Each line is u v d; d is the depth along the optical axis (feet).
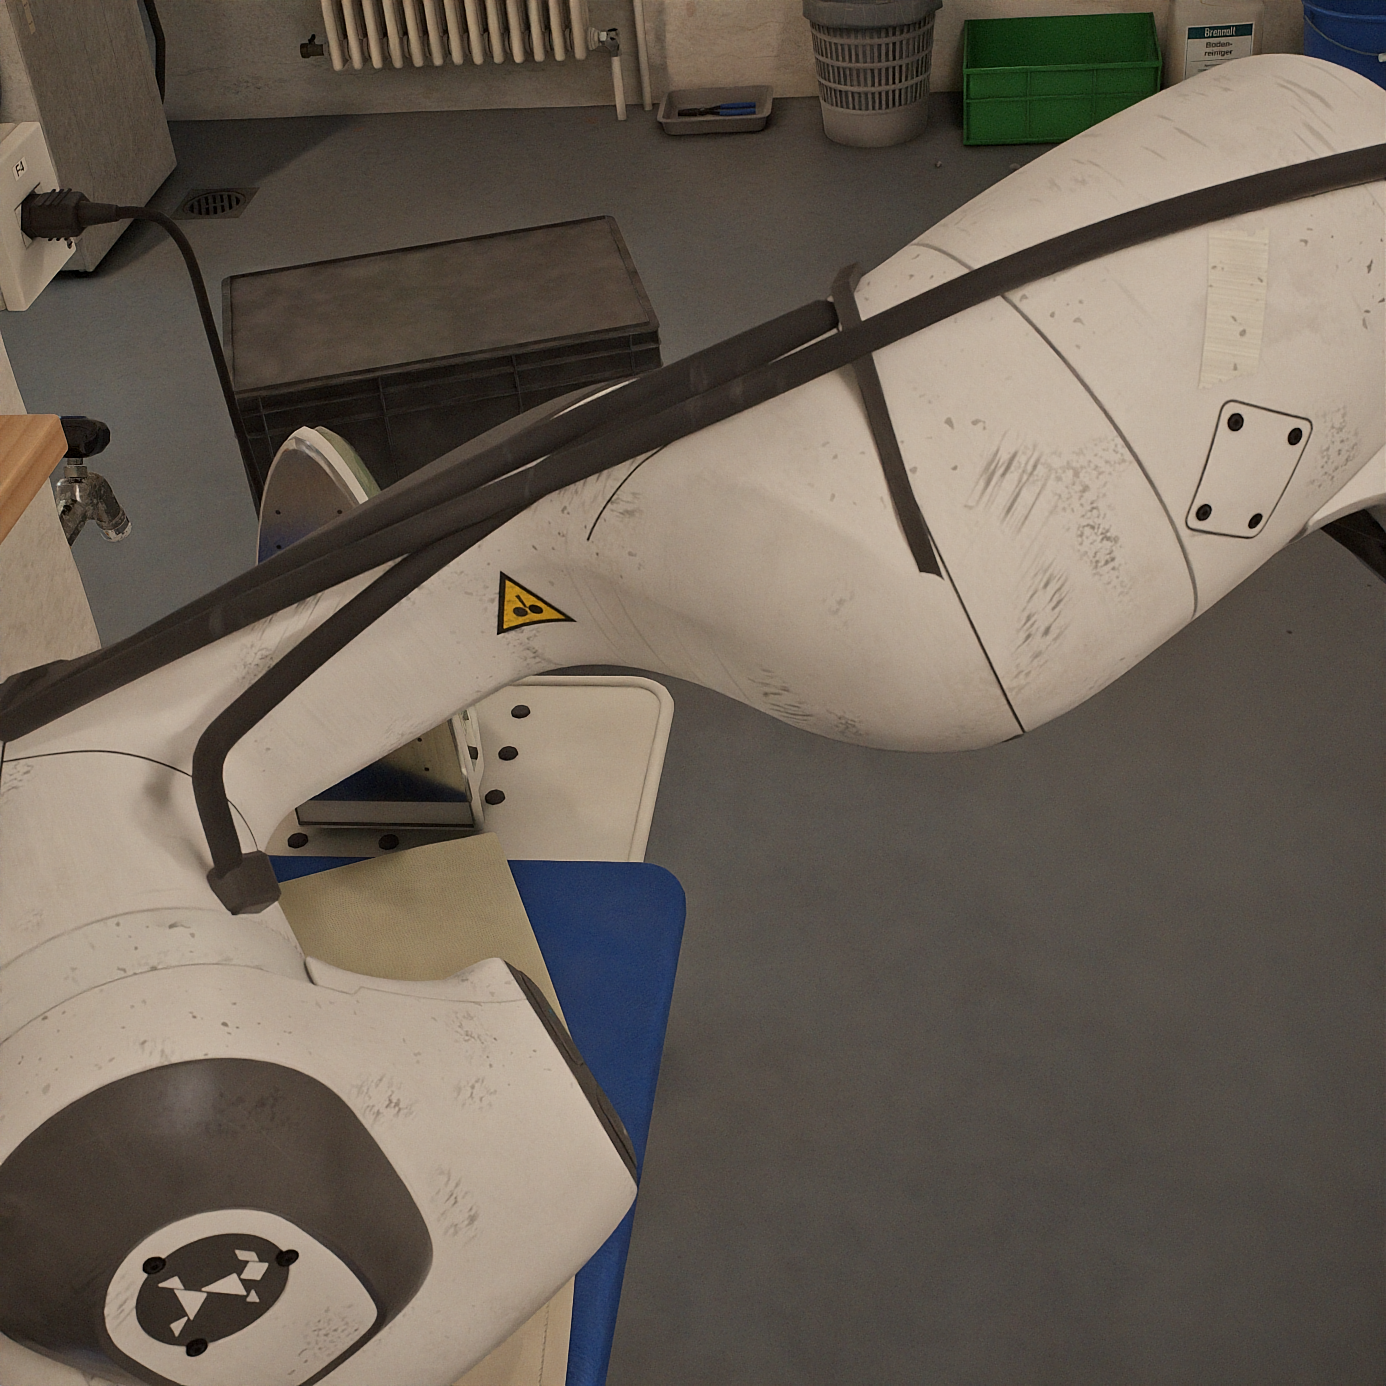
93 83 13.251
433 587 1.625
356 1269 1.434
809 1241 6.661
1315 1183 6.674
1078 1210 6.668
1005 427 1.362
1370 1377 6.087
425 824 4.132
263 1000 1.427
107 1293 1.347
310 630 1.626
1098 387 1.364
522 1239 1.599
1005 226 1.430
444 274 9.657
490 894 3.861
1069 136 13.703
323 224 13.727
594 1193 1.620
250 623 1.476
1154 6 14.170
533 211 13.600
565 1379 2.991
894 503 1.369
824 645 1.427
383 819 4.143
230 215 13.989
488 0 14.232
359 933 3.805
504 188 13.958
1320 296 1.387
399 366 8.921
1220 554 1.435
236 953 1.457
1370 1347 6.168
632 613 1.573
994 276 1.367
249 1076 1.370
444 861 3.950
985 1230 6.636
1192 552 1.417
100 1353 1.367
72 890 1.467
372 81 15.197
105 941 1.427
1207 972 7.477
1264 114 1.424
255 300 9.605
